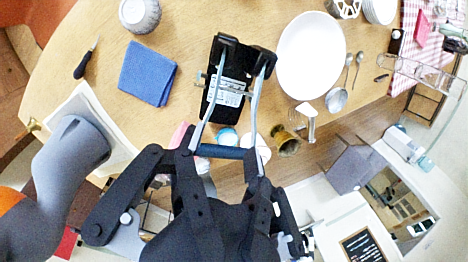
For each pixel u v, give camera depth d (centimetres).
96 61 23.6
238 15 25.2
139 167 5.7
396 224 232.9
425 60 35.6
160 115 37.6
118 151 40.7
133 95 31.1
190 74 32.1
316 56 33.0
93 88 27.3
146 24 20.5
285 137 41.0
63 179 20.3
